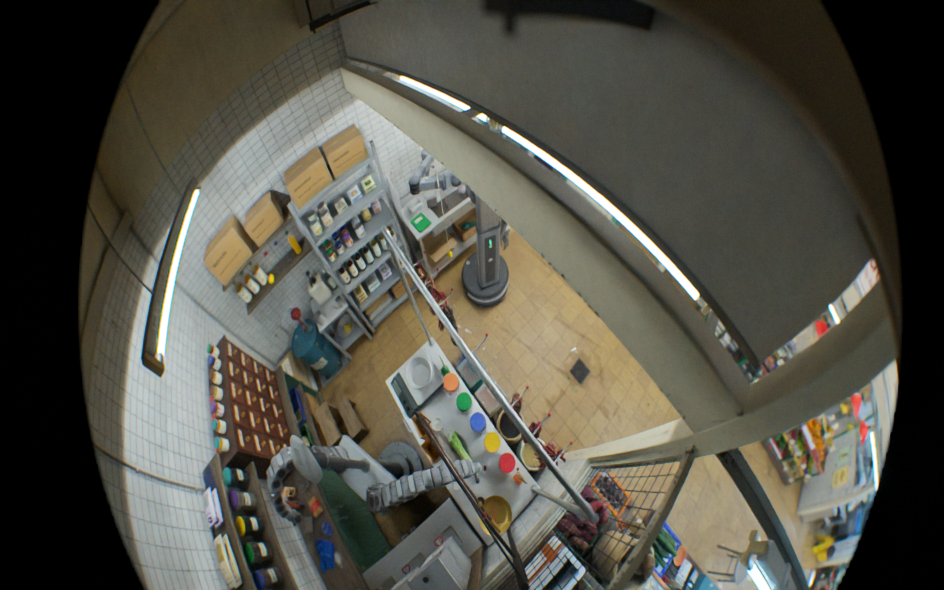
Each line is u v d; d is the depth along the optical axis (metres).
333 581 1.163
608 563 0.998
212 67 0.559
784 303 0.230
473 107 0.687
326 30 1.058
